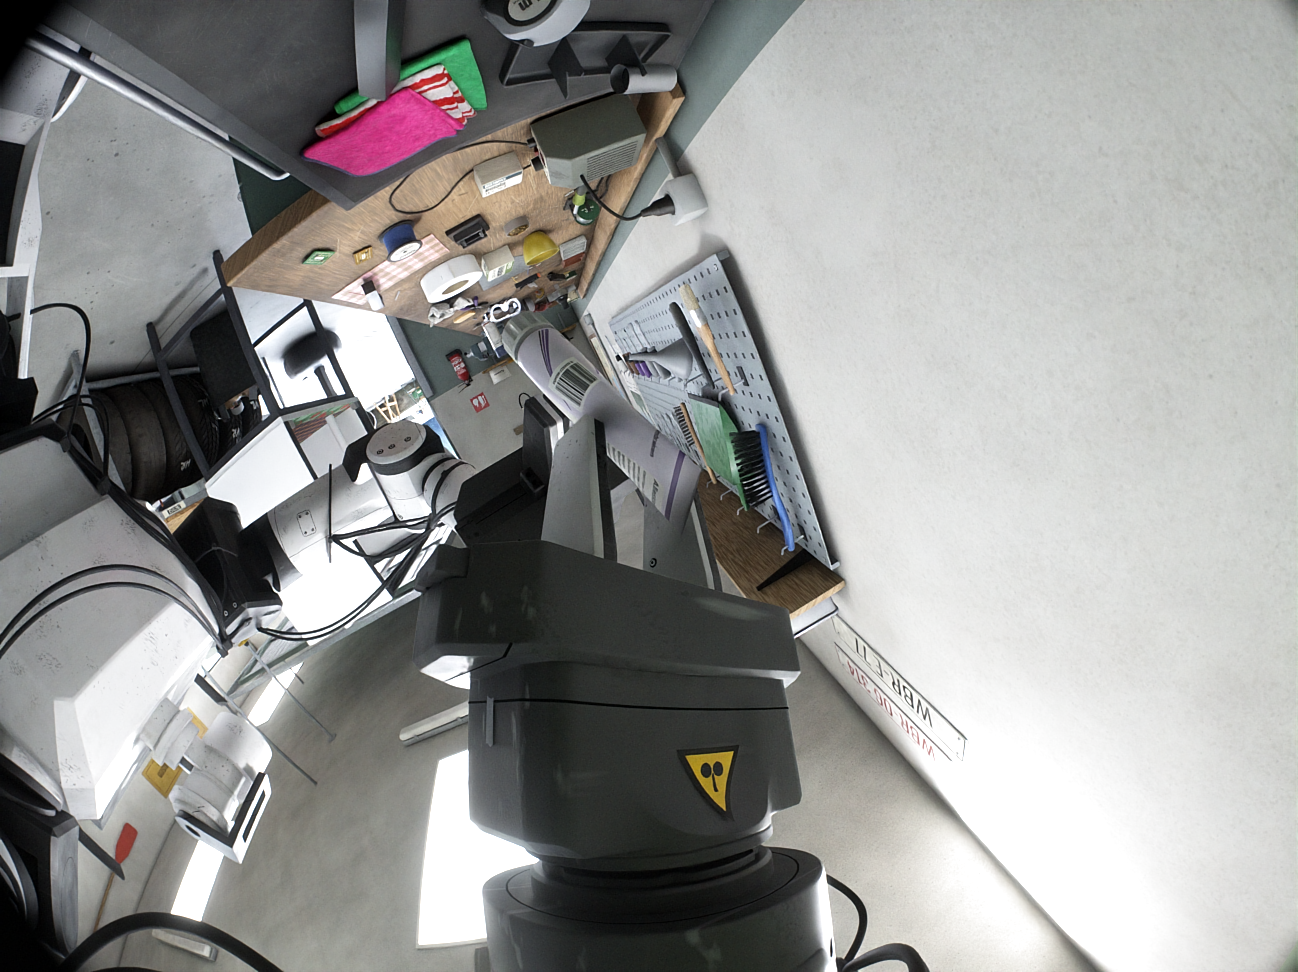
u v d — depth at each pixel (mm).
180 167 515
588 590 91
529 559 86
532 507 234
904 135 257
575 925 54
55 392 531
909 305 373
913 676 764
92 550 126
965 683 574
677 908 62
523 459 236
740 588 1023
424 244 716
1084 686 319
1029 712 428
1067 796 369
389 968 684
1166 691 209
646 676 93
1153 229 129
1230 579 143
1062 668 350
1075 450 263
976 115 192
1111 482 238
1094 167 143
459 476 456
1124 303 173
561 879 71
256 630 359
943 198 266
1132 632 246
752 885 71
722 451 1040
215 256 1012
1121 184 133
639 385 2169
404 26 164
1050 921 426
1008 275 252
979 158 214
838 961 91
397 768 1711
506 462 244
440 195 564
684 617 107
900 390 454
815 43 257
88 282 446
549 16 184
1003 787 542
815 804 1030
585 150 509
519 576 84
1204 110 57
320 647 2126
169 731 152
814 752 1191
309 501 396
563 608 84
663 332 1202
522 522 228
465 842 1440
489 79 289
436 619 80
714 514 1403
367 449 434
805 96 315
